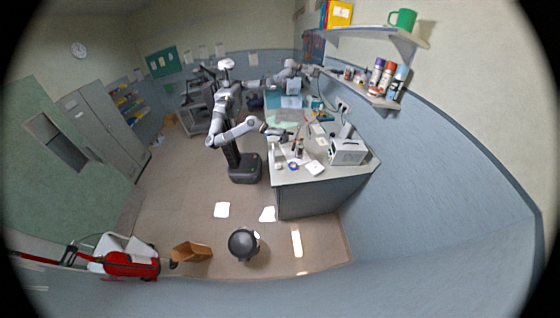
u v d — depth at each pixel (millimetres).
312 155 918
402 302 156
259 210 1531
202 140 2464
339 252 1172
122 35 1109
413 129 483
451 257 193
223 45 2163
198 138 2515
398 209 598
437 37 223
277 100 1566
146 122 2292
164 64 2093
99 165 832
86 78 747
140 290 294
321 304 313
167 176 1842
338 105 1095
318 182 796
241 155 1815
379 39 510
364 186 935
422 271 238
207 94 920
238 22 1856
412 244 463
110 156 1174
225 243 1249
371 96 567
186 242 873
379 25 332
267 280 923
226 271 1049
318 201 1073
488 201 150
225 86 936
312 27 1326
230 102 897
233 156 1491
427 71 331
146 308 183
